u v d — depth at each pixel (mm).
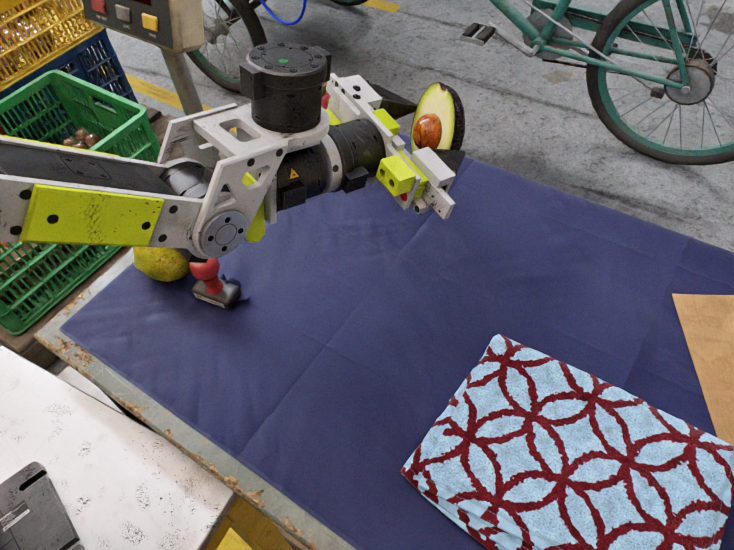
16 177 316
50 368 1517
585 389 510
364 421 529
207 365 580
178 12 867
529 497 460
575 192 1761
